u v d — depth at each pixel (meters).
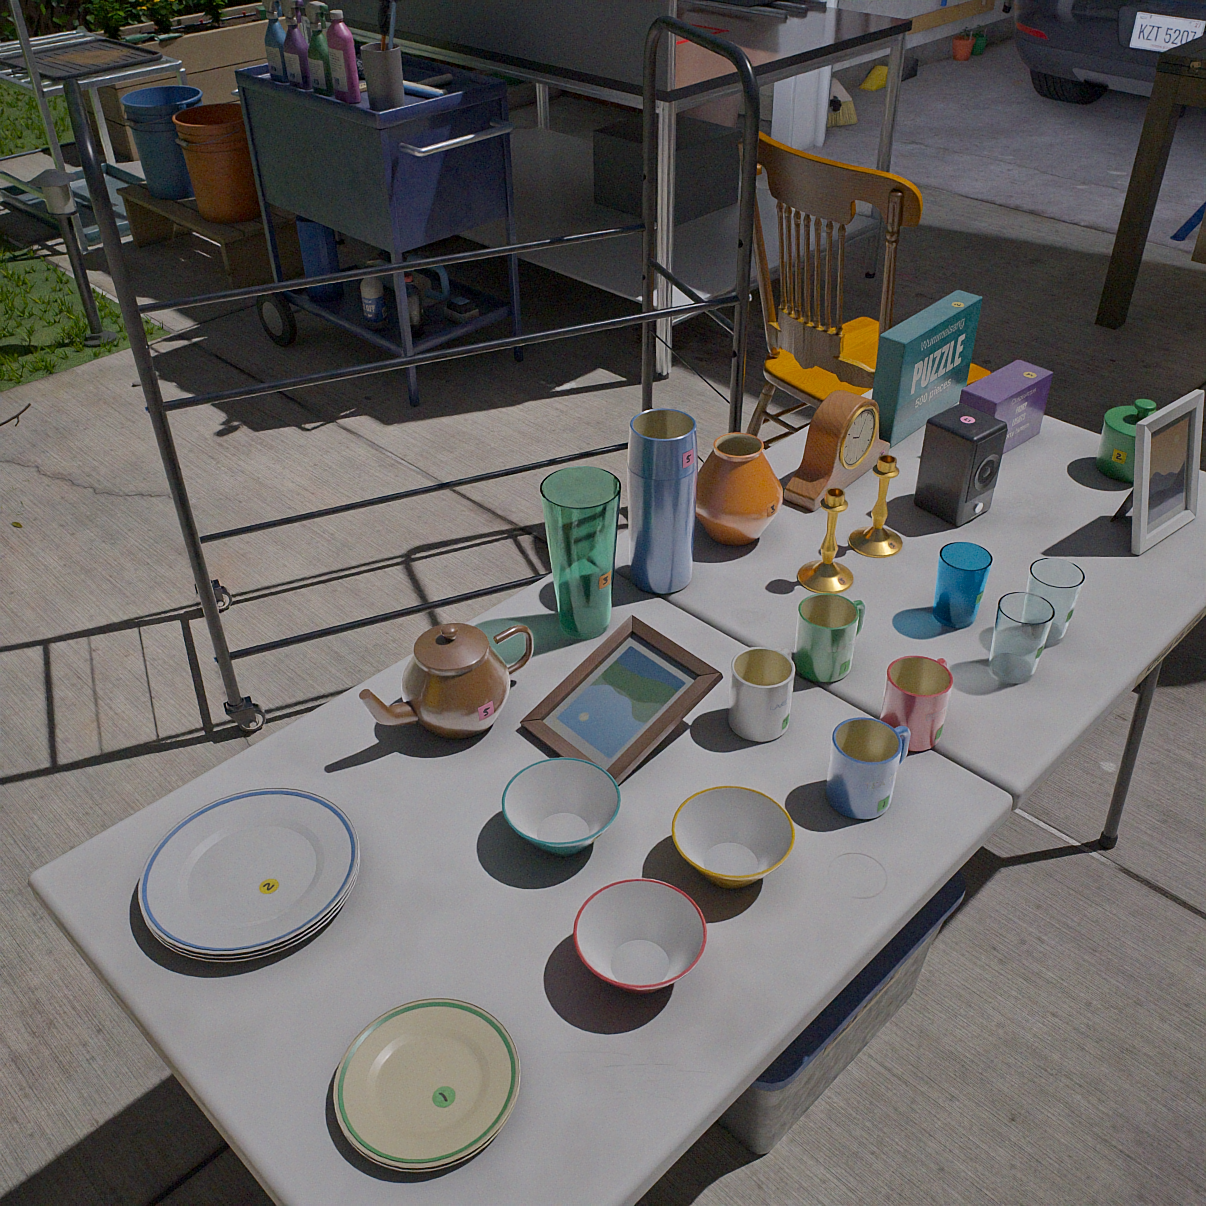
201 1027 1.202
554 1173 1.077
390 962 1.261
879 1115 1.899
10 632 2.934
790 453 2.097
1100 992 2.072
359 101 3.498
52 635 2.922
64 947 2.182
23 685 2.773
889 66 4.181
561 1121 1.116
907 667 1.509
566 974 1.245
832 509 1.705
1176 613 1.716
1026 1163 1.833
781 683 1.463
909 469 2.048
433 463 3.555
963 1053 1.983
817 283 2.725
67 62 4.943
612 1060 1.166
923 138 6.091
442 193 3.572
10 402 3.915
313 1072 1.160
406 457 3.586
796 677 1.617
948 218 5.152
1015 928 2.182
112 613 2.989
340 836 1.365
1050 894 2.243
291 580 3.090
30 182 3.927
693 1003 1.215
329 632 2.570
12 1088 1.960
